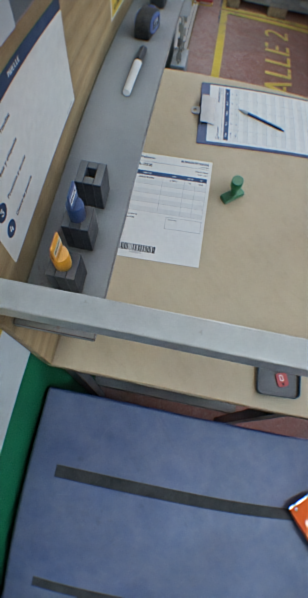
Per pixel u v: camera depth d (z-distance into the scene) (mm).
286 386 787
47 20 425
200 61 2341
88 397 815
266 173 966
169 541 725
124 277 868
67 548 717
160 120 1019
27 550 712
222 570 703
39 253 581
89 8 554
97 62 688
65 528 730
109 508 744
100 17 624
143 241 898
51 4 417
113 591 687
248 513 742
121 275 870
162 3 771
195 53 2369
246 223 918
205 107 1019
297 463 775
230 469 771
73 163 636
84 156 641
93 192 570
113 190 619
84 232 532
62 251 482
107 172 578
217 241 901
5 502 719
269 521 737
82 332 541
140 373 796
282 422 1631
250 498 752
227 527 734
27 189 505
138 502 749
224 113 1025
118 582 695
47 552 712
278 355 280
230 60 2354
